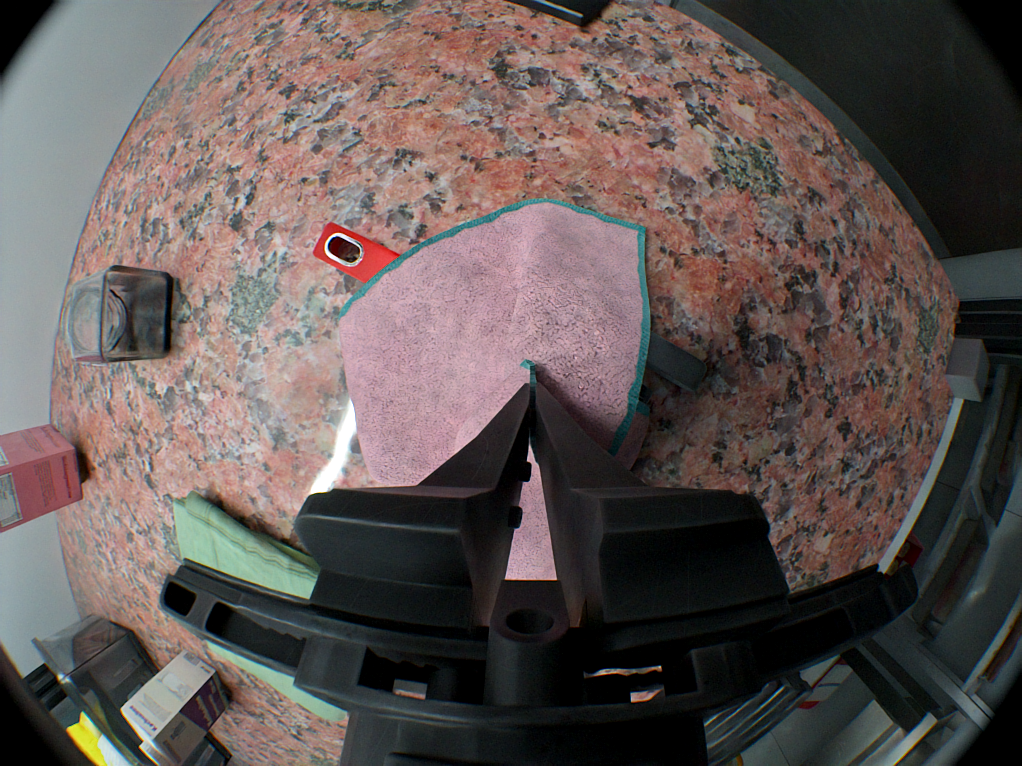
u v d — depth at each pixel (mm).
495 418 101
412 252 159
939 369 162
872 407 170
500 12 160
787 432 176
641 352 138
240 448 193
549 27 160
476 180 173
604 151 168
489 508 69
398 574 56
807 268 166
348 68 168
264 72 169
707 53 155
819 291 167
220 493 198
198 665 213
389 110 170
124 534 214
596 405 132
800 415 174
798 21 332
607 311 142
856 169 155
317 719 219
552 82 165
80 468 205
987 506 377
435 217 175
